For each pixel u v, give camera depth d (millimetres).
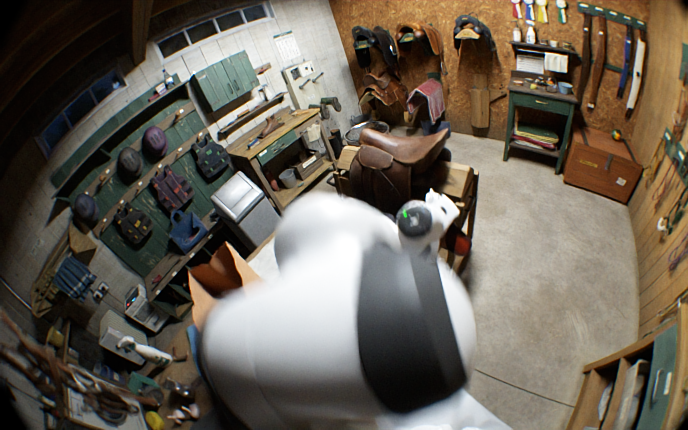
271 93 2349
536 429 599
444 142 884
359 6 2236
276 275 885
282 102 2502
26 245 570
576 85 1367
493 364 991
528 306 1143
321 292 108
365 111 3586
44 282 661
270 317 108
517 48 1483
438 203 547
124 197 1416
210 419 488
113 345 1126
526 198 1745
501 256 1467
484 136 2587
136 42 789
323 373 83
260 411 96
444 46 2085
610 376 501
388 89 2575
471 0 1492
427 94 2192
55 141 6702
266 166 2431
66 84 663
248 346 103
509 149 2297
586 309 926
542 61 1480
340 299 100
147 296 1507
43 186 713
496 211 1762
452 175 932
